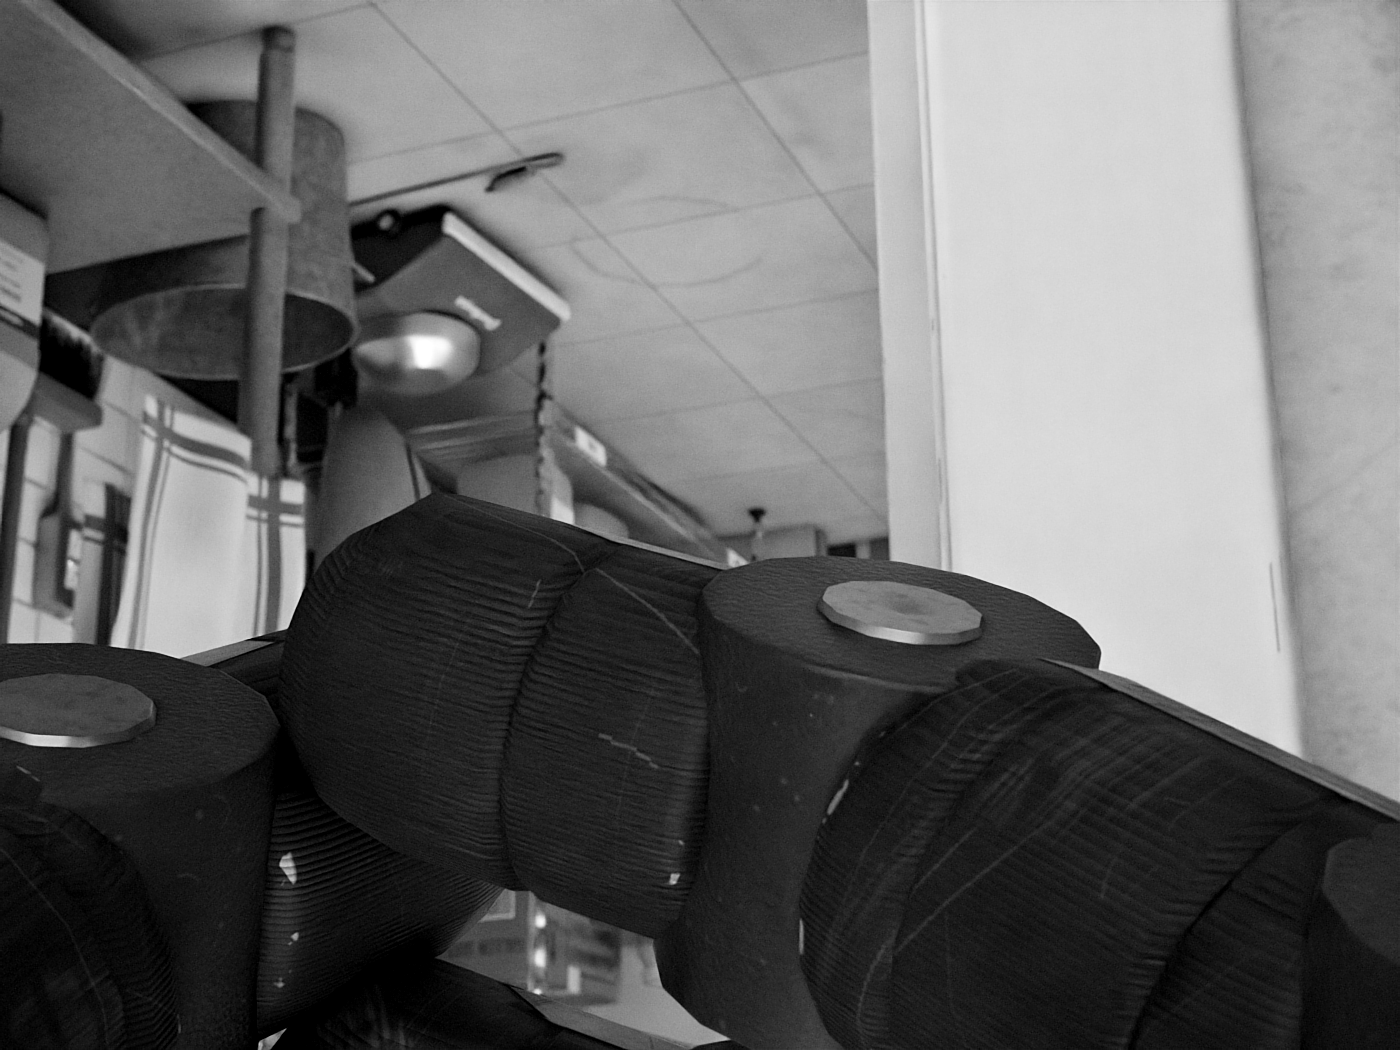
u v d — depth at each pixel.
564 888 0.121
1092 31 0.400
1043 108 0.399
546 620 0.121
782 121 2.705
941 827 0.104
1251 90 0.405
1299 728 0.353
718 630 0.114
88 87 2.172
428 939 0.143
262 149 2.440
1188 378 0.374
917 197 0.573
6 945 0.107
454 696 0.120
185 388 3.182
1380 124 0.394
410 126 2.706
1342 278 0.388
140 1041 0.115
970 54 0.408
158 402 2.012
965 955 0.100
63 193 2.377
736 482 3.887
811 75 2.604
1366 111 0.396
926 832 0.104
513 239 2.994
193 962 0.123
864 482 3.894
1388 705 0.364
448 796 0.121
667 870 0.116
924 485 0.548
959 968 0.100
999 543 0.377
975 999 0.099
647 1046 0.135
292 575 2.163
